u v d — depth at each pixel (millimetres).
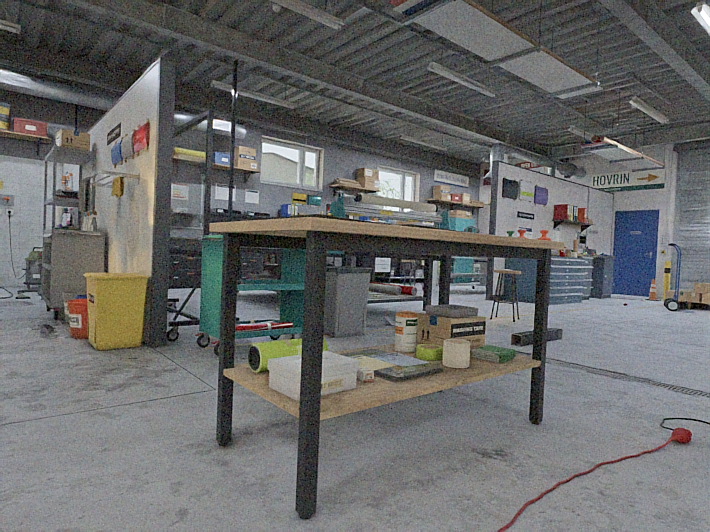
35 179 7062
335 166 10741
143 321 3344
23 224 6991
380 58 6833
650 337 4748
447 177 13343
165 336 3378
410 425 2010
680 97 7971
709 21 4664
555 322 5594
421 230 1455
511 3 5337
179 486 1419
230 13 5755
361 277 4117
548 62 4771
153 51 7095
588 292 9141
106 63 7609
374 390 1514
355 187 10626
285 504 1344
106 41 6656
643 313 7070
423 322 2231
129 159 3916
